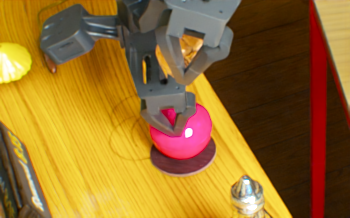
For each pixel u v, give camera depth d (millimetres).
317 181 1483
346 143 2049
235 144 834
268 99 2219
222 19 469
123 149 846
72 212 782
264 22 2510
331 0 1157
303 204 1904
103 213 777
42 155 852
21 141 858
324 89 1320
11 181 745
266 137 2101
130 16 659
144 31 661
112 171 822
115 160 834
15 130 889
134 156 836
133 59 701
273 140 2089
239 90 2263
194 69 554
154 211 773
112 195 795
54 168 834
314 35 1239
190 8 470
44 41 693
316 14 1155
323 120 1371
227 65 2359
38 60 990
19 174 762
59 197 800
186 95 712
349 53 1054
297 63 2330
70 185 812
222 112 875
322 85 1314
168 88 671
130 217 770
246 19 2533
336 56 1052
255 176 795
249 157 816
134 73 687
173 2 470
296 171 1992
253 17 2538
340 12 1130
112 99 914
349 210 1871
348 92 993
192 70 557
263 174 796
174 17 474
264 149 2067
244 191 582
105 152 846
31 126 892
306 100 2198
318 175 1471
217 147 833
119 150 846
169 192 790
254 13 2555
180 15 472
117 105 904
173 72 567
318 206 1536
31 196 752
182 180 801
